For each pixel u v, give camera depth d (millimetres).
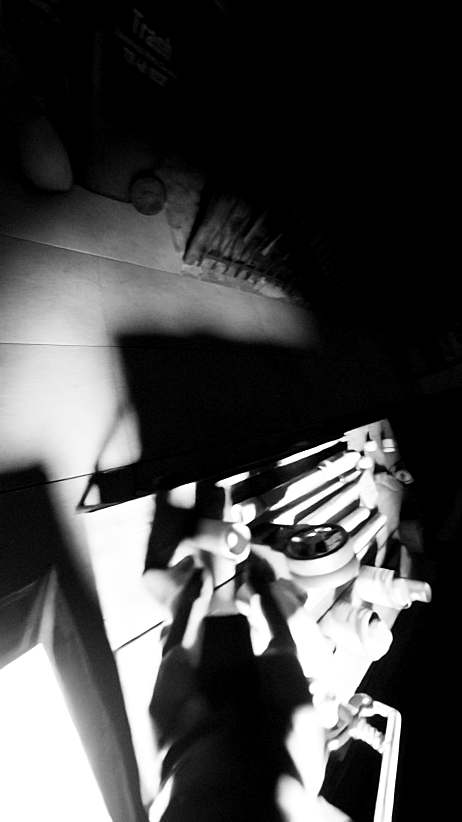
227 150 2759
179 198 1875
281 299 2256
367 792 1169
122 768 528
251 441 1475
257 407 1595
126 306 1283
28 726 297
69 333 1069
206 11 829
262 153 3220
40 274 1072
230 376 1547
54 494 859
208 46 941
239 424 1464
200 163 2245
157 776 86
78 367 1048
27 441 861
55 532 824
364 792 1160
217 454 1313
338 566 251
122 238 1414
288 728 89
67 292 1120
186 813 72
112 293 1258
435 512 2849
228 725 86
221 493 396
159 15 823
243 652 107
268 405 1661
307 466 536
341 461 541
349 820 1067
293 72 837
